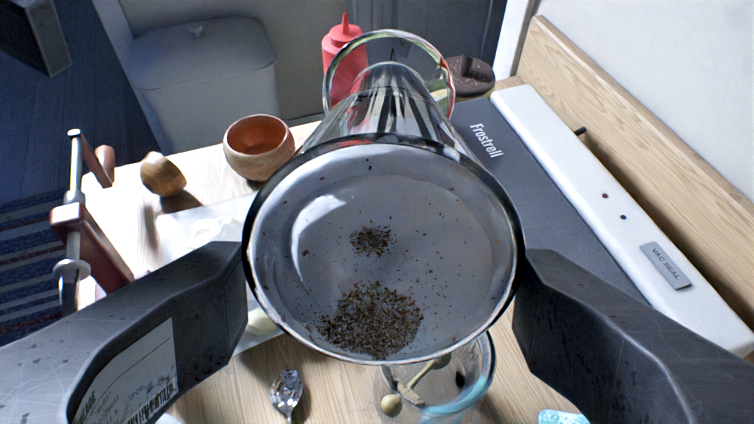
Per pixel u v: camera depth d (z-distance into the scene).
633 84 0.582
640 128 0.561
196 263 0.120
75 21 2.577
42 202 1.770
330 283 0.114
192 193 0.607
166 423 0.320
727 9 0.454
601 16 0.602
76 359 0.084
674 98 0.534
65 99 2.158
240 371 0.464
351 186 0.113
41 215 1.731
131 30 1.491
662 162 0.544
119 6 1.417
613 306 0.105
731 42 0.458
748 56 0.447
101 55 2.378
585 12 0.626
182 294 0.107
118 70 2.301
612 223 0.484
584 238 0.477
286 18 1.639
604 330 0.101
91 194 0.605
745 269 0.482
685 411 0.076
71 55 2.376
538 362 0.120
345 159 0.114
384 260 0.114
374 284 0.114
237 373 0.463
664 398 0.084
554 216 0.494
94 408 0.084
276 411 0.441
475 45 1.815
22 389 0.077
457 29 1.732
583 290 0.112
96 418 0.084
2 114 2.089
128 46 1.509
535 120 0.584
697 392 0.079
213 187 0.614
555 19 0.684
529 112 0.593
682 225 0.541
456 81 0.636
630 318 0.100
